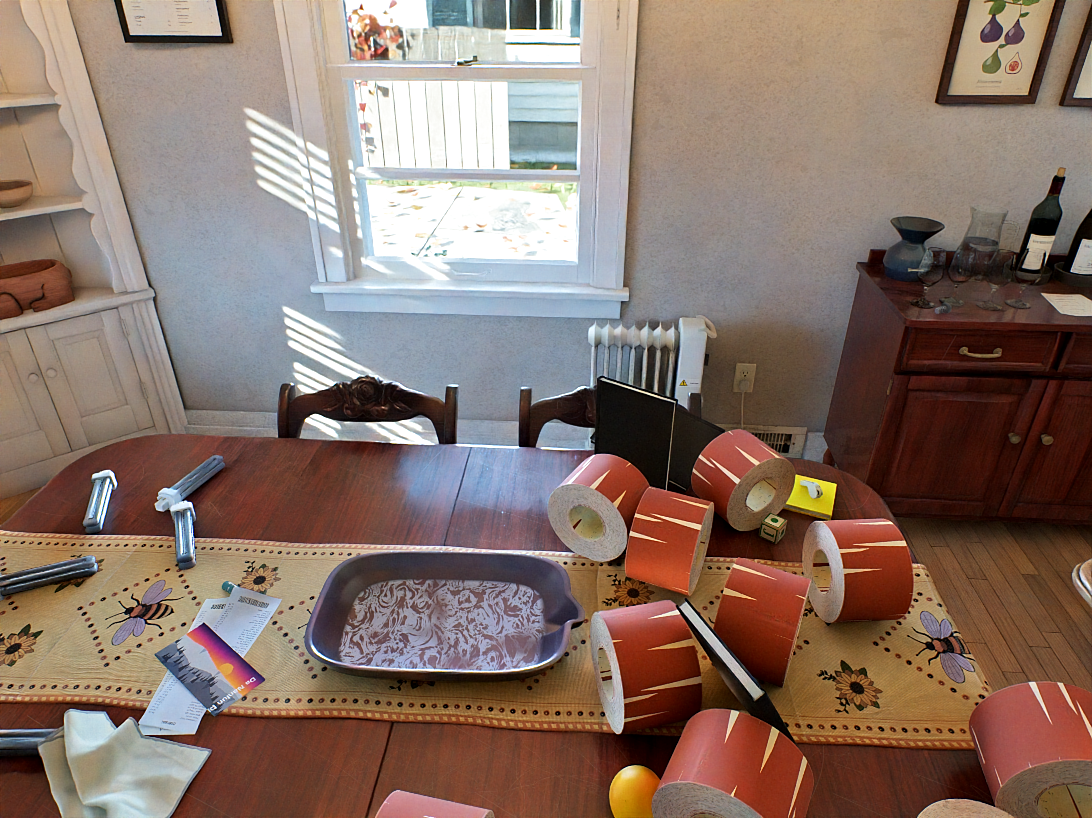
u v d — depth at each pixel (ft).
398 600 3.713
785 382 8.653
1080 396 6.806
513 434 9.220
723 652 2.681
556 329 8.512
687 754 2.566
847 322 8.226
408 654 3.418
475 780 2.923
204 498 4.486
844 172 7.425
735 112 7.213
